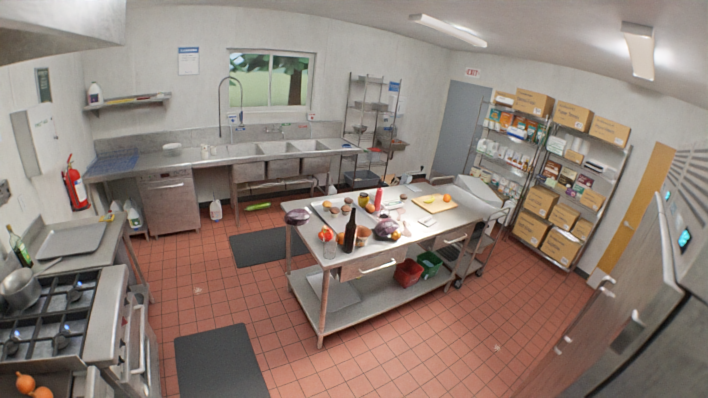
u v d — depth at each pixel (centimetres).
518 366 175.2
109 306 91.4
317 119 373.7
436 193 240.4
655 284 29.9
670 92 148.1
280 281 247.7
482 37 264.6
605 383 35.3
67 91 166.3
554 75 281.9
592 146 257.2
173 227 271.4
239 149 327.3
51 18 30.2
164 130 276.0
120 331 87.4
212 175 334.2
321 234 156.1
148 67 235.3
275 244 296.4
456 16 207.5
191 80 267.8
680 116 152.8
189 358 159.2
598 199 232.0
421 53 403.0
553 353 120.7
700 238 22.0
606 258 245.2
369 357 185.0
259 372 162.0
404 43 379.6
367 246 161.3
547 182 294.1
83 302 93.5
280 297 229.8
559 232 289.3
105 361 70.6
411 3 197.6
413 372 174.6
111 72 214.8
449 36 308.4
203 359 161.5
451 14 205.1
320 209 195.1
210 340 177.0
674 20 56.6
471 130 426.2
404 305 236.4
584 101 254.5
